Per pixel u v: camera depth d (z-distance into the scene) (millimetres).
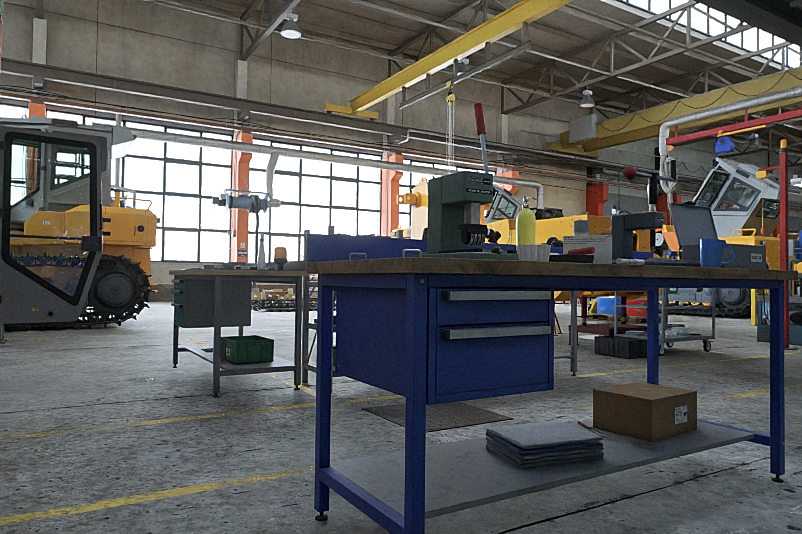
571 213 29342
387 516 1586
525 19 13866
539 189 26402
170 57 19496
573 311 5108
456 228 2024
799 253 7889
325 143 22270
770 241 13568
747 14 4034
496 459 2101
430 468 1992
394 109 23602
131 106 18851
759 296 8277
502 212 18517
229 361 4467
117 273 9254
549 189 28566
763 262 2517
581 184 29752
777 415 2428
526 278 1694
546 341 1725
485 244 2439
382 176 23584
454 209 2021
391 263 1536
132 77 18879
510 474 1940
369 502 1683
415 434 1487
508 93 27276
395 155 22756
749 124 14474
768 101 14072
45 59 17322
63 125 9199
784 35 4368
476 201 1910
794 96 13604
